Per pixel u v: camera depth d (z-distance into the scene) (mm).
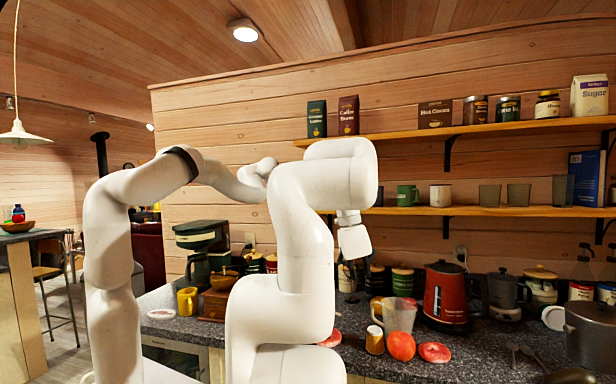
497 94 1155
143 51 4074
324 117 1249
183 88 1629
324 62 1356
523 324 985
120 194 564
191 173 637
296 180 396
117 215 588
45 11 2905
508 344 864
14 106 3708
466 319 942
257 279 379
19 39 2984
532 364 776
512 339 898
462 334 923
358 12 2451
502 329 957
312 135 1266
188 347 1047
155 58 4295
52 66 3530
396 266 1280
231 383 350
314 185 392
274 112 1464
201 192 1664
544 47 1088
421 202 1283
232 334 349
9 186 4187
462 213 1034
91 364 2178
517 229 1179
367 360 809
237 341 352
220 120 1571
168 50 4289
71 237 4906
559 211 944
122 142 5720
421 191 1278
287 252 351
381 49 1263
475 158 1199
